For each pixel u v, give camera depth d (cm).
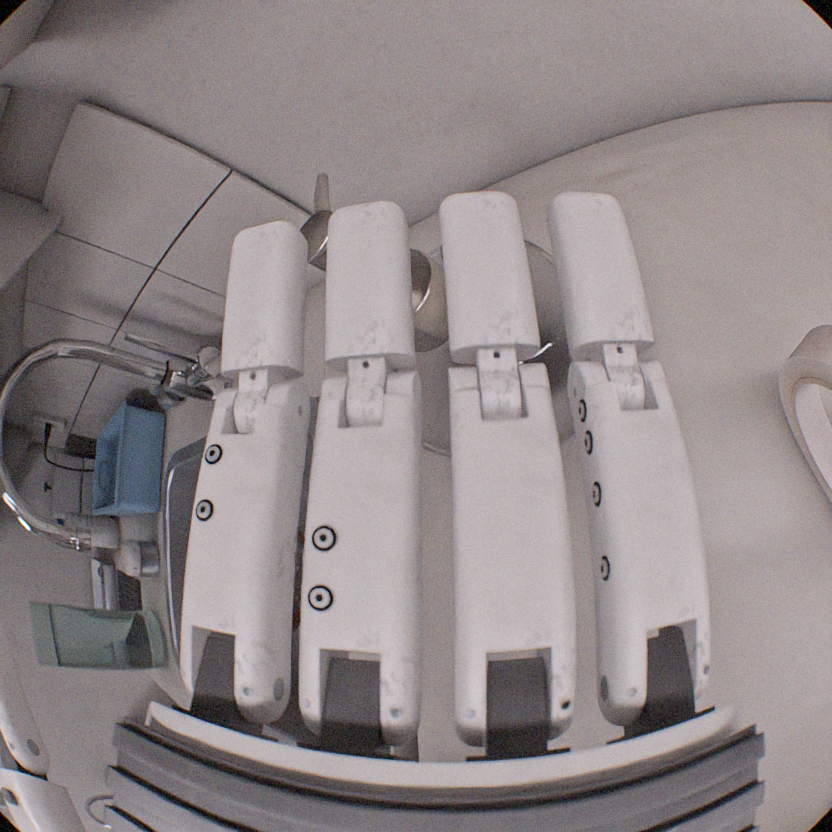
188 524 56.3
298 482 6.4
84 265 28.1
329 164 25.6
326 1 12.4
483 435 5.4
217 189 25.0
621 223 5.8
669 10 9.7
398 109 21.3
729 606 13.7
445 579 24.0
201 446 48.5
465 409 5.6
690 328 17.8
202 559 5.1
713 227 17.1
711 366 16.8
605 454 5.1
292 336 6.6
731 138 15.9
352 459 5.5
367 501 5.2
